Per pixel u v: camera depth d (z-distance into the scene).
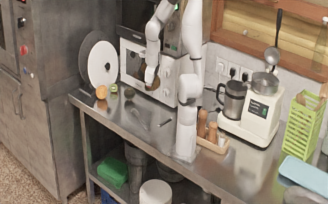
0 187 2.491
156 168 2.366
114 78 2.119
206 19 1.935
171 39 1.772
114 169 2.259
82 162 2.345
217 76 2.175
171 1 1.448
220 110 1.953
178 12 1.692
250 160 1.601
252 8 2.050
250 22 2.091
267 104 1.612
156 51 1.636
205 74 2.232
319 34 1.827
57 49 1.907
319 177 1.496
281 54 1.902
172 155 1.586
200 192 2.195
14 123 2.371
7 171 2.648
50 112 1.986
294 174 1.497
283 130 1.826
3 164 2.713
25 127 2.247
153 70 1.678
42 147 2.146
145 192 2.057
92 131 2.351
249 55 1.981
